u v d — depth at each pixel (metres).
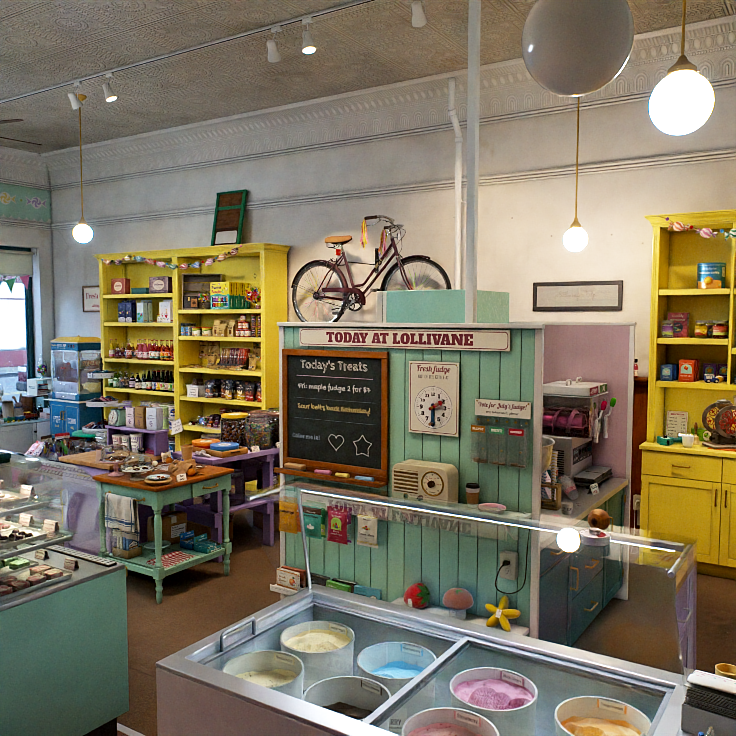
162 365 8.832
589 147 5.976
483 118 6.439
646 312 5.812
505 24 5.187
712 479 5.113
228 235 7.986
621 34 1.548
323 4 4.862
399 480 3.486
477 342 3.375
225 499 5.140
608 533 1.790
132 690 3.587
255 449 5.661
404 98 6.690
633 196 5.813
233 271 8.118
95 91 6.745
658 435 5.603
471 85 4.207
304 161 7.549
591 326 4.761
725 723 1.589
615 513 4.531
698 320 5.291
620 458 4.710
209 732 1.907
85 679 3.021
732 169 5.422
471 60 4.198
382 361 3.648
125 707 3.200
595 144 5.949
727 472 5.058
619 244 5.893
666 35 5.316
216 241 8.073
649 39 5.391
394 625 2.332
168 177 8.643
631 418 4.659
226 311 7.735
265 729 1.798
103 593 3.079
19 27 5.259
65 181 9.648
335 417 3.840
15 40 5.506
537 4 1.595
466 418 3.442
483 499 3.419
